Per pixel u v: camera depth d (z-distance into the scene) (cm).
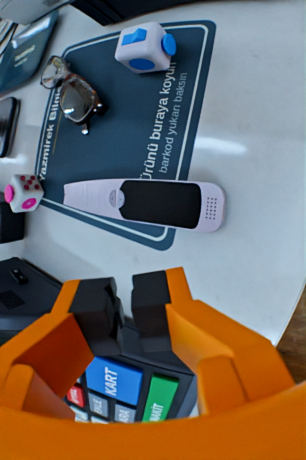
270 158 12.8
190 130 14.9
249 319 14.8
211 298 16.0
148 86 15.7
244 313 14.9
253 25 11.0
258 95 12.4
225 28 12.1
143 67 14.1
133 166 17.3
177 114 15.1
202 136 14.6
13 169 25.9
